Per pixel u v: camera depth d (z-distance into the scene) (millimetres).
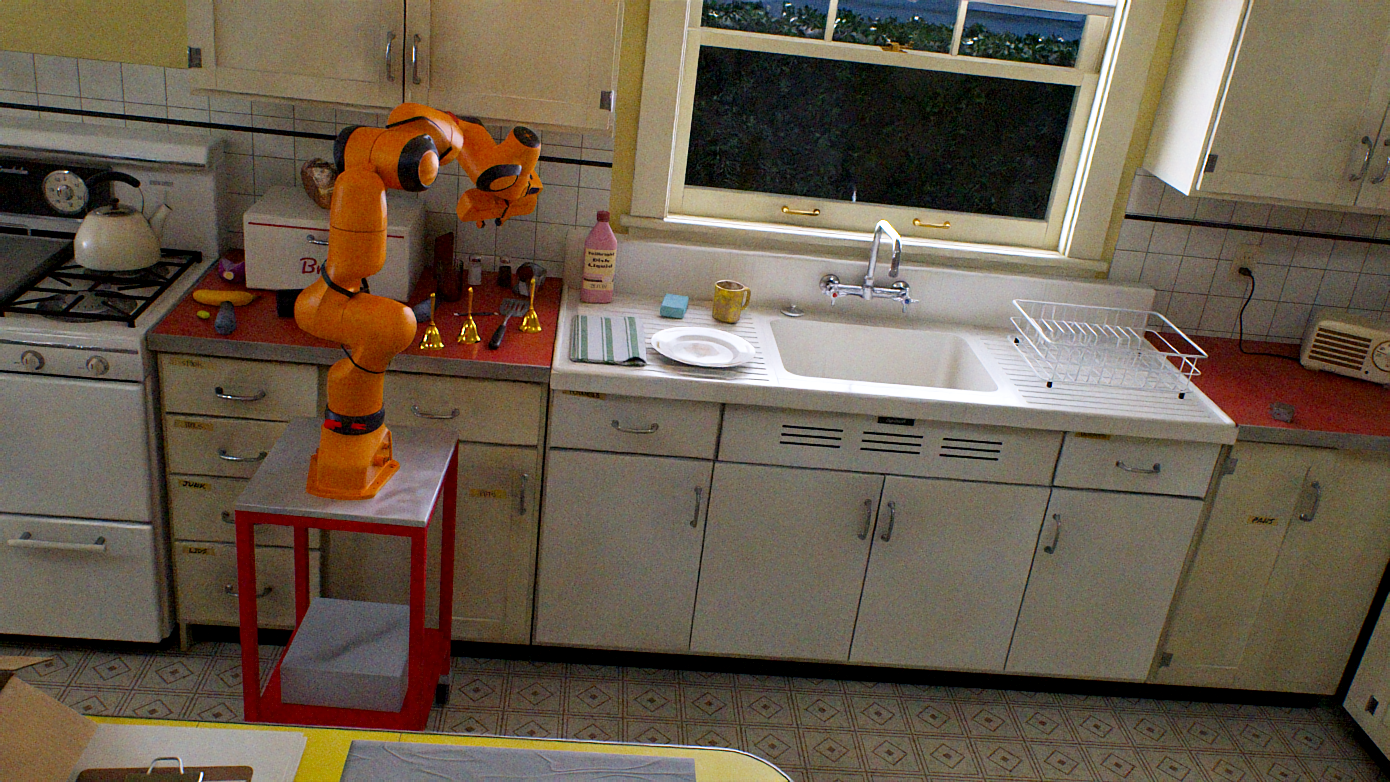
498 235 3313
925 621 3163
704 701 3181
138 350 2688
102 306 2824
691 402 2869
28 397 2715
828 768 2997
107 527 2860
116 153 3022
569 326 3057
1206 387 3156
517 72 2841
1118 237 3409
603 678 3221
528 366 2783
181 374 2775
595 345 2935
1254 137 2995
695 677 3270
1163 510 3060
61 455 2778
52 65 3072
